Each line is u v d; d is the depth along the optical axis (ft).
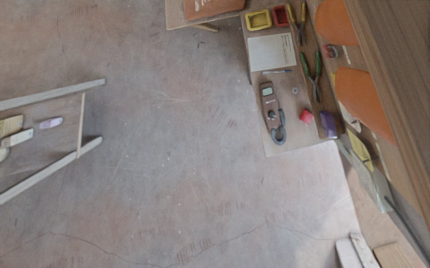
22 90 4.954
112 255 3.917
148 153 4.475
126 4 5.681
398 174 1.039
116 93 4.901
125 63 5.137
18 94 4.925
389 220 4.035
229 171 4.346
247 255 3.892
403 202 1.146
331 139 2.072
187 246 3.945
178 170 4.361
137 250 3.935
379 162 1.223
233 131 4.597
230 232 4.009
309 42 2.031
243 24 2.496
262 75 2.291
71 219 4.110
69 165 4.420
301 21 2.069
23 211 4.163
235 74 5.010
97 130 4.638
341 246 3.819
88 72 5.075
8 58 5.222
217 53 5.191
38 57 5.218
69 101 4.269
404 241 3.927
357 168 1.477
